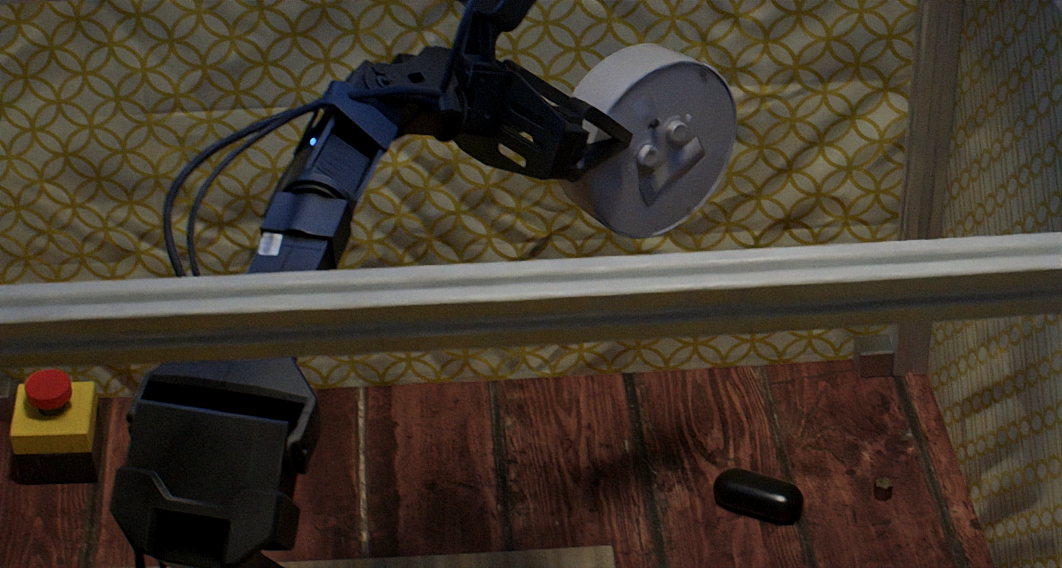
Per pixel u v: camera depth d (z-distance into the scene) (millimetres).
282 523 1087
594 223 1769
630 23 1678
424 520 1671
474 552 1647
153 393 1133
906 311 1056
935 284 1051
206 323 971
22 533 1596
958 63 1728
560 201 1750
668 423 1805
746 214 1797
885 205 1823
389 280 1004
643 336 1030
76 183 1638
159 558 1085
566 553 1642
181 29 1590
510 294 1003
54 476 1647
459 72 1394
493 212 1742
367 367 1795
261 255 1216
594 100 1491
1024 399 1583
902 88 1765
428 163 1704
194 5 1582
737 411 1826
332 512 1666
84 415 1648
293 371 1139
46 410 1638
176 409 1101
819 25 1716
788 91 1743
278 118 1281
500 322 1014
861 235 1834
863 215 1823
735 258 1044
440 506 1687
